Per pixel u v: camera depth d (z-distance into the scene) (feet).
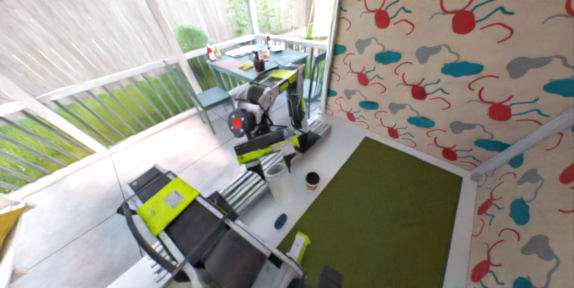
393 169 2.621
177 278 0.493
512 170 1.921
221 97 6.639
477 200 2.161
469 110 2.103
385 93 2.689
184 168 5.919
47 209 5.116
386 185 2.432
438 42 1.934
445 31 1.846
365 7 2.207
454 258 1.772
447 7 1.737
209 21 13.587
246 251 0.504
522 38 1.543
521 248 1.360
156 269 1.789
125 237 4.343
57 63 9.150
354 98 3.135
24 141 7.387
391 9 2.043
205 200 0.708
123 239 4.310
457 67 1.949
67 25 8.811
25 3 7.722
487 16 1.603
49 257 4.127
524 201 1.571
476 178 2.347
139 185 0.895
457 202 2.188
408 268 1.737
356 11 2.302
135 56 11.328
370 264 1.782
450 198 2.233
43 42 8.535
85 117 8.732
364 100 3.018
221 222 0.602
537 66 1.577
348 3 2.311
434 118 2.422
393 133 3.011
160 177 0.870
